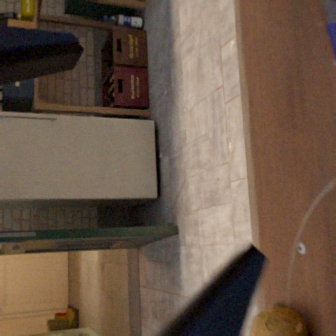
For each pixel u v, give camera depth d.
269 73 0.298
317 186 0.252
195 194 2.557
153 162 3.052
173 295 2.843
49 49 0.072
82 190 2.841
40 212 3.332
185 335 0.055
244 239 2.053
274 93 0.292
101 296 4.703
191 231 2.601
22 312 6.378
